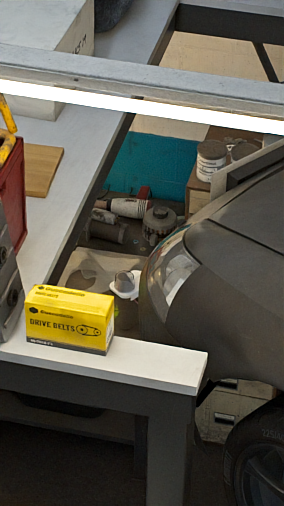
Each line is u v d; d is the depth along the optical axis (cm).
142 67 297.1
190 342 371.9
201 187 552.7
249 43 581.9
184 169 627.6
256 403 613.3
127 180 638.9
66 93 298.1
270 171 438.2
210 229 393.9
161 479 371.6
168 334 381.4
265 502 391.0
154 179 634.9
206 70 594.5
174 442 362.1
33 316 350.8
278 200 408.8
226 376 360.3
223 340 360.4
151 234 605.0
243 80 293.8
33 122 430.8
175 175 630.9
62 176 410.1
